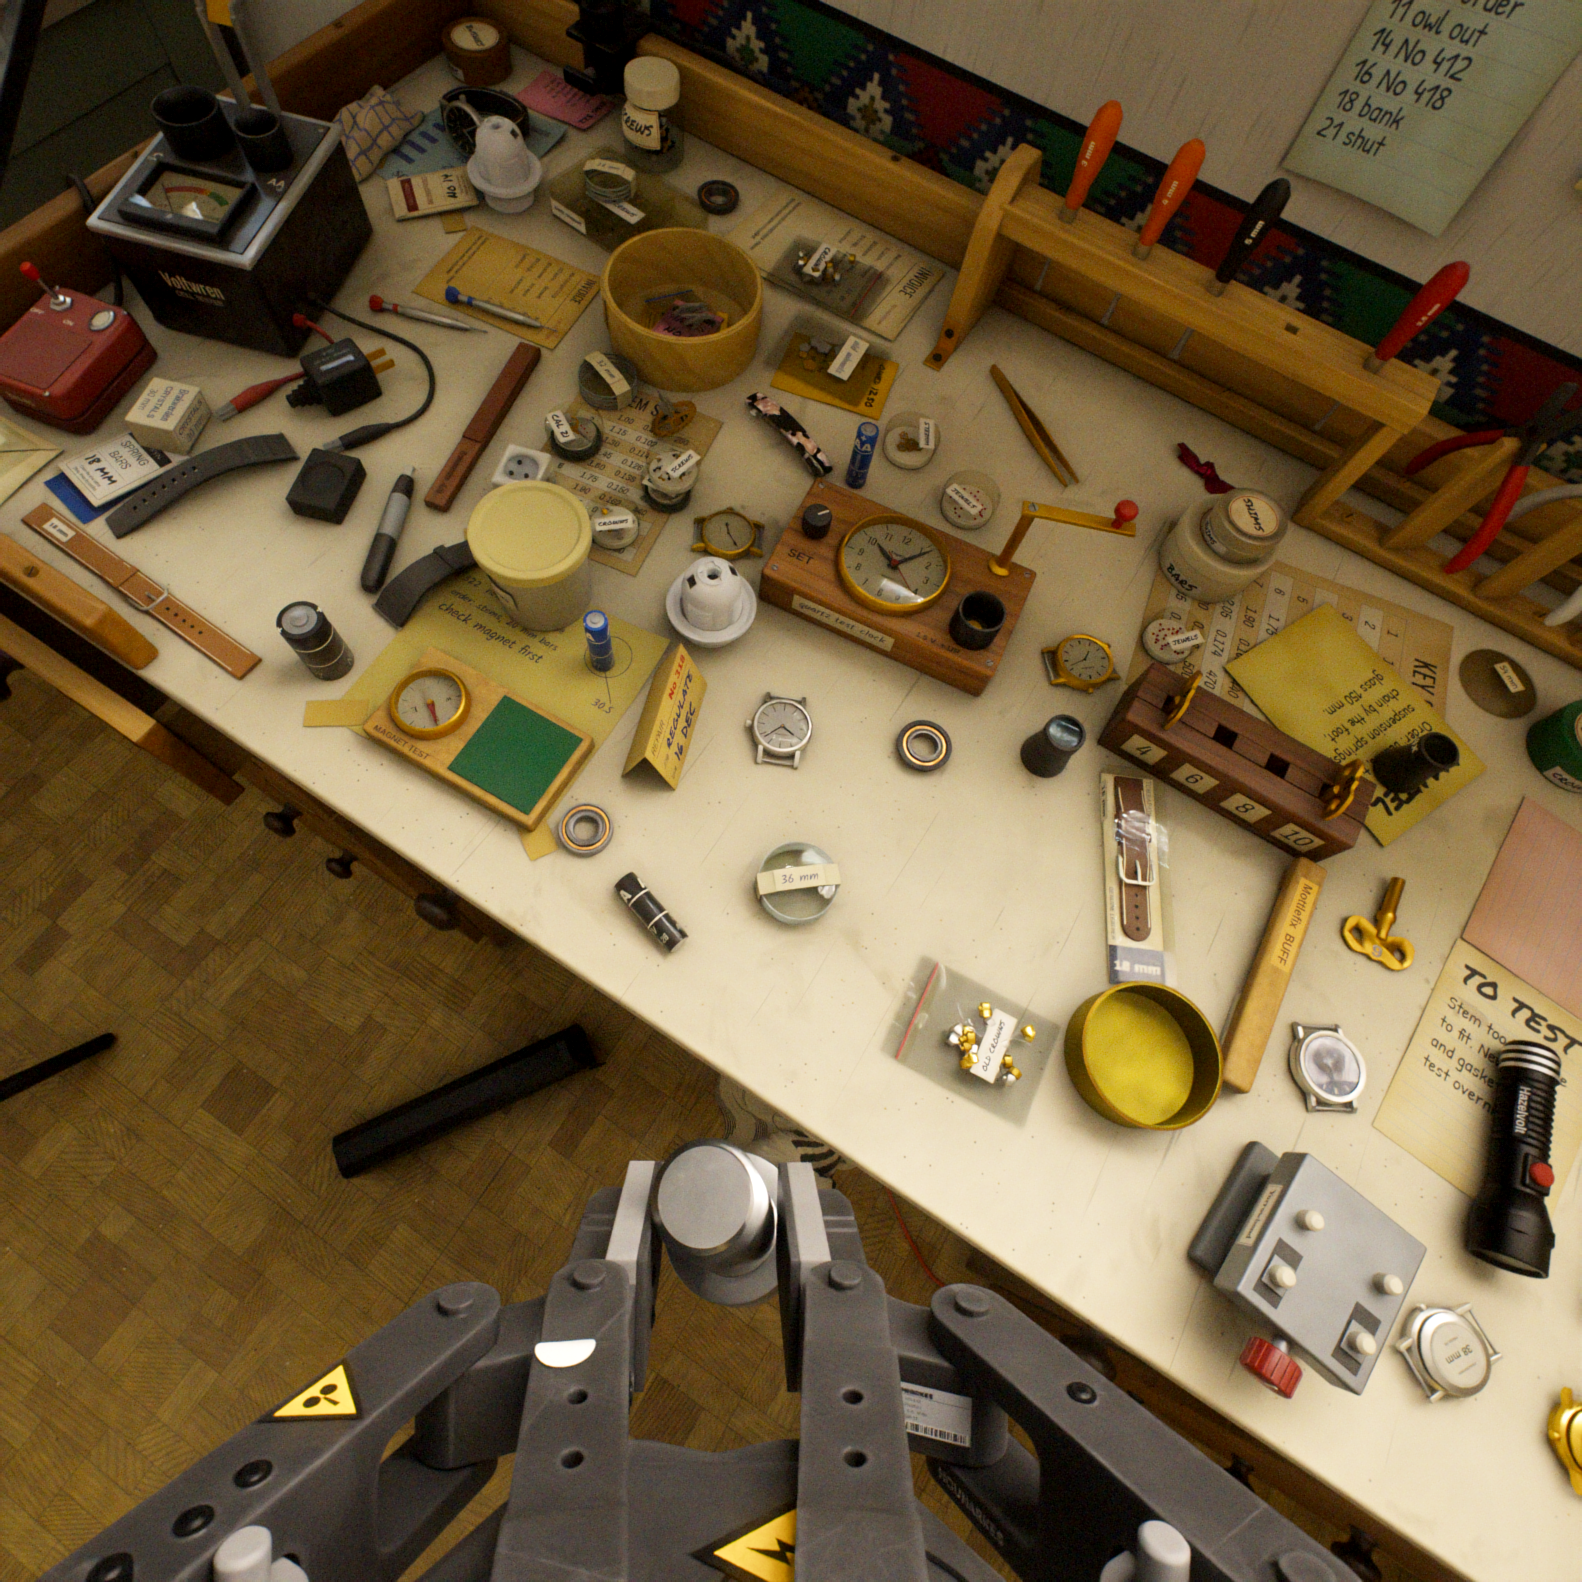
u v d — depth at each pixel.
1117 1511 0.097
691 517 0.588
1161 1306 0.432
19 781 1.400
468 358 0.624
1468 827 0.549
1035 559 0.599
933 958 0.489
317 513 0.554
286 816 0.971
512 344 0.633
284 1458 0.096
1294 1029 0.488
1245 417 0.651
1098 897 0.511
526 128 0.700
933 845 0.514
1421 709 0.576
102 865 1.362
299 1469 0.095
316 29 0.912
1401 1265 0.402
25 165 0.874
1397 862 0.536
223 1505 0.090
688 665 0.514
